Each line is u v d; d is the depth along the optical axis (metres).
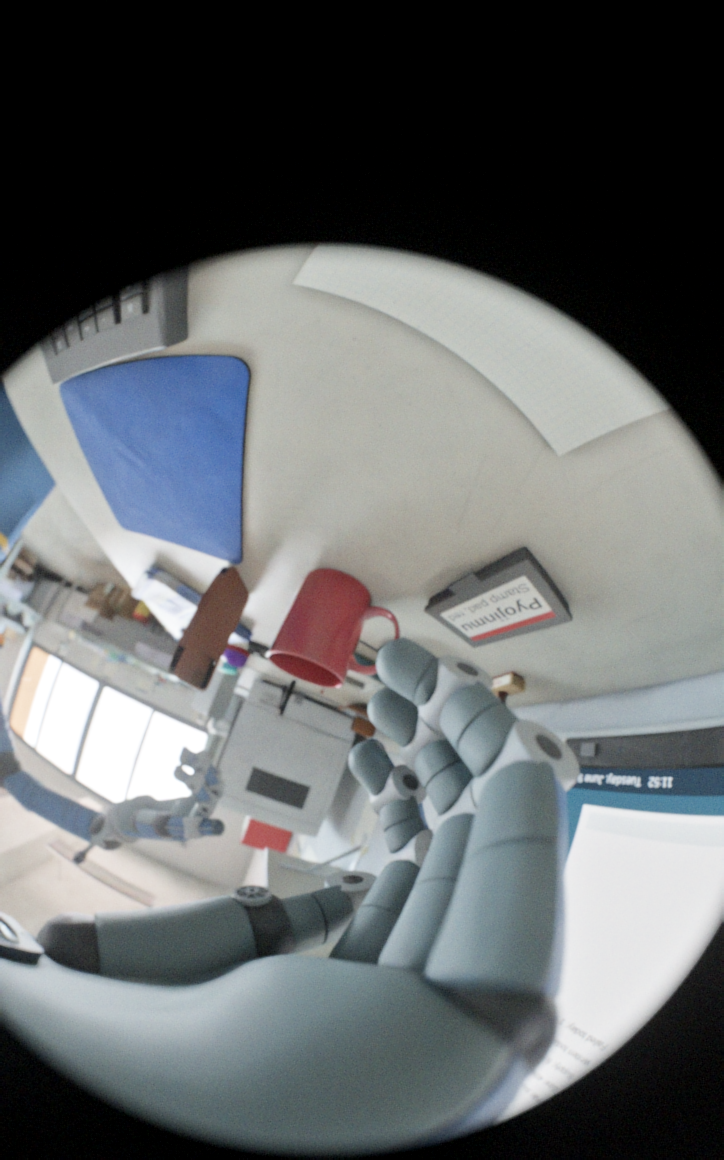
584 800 0.113
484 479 0.100
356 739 1.053
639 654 0.128
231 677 0.938
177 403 0.084
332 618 0.228
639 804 0.071
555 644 0.195
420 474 0.116
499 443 0.074
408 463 0.111
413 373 0.056
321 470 0.136
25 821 1.381
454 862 0.067
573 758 0.057
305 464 0.133
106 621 3.027
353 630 0.241
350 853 0.683
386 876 0.098
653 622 0.094
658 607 0.081
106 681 2.957
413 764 0.125
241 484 0.159
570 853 0.105
